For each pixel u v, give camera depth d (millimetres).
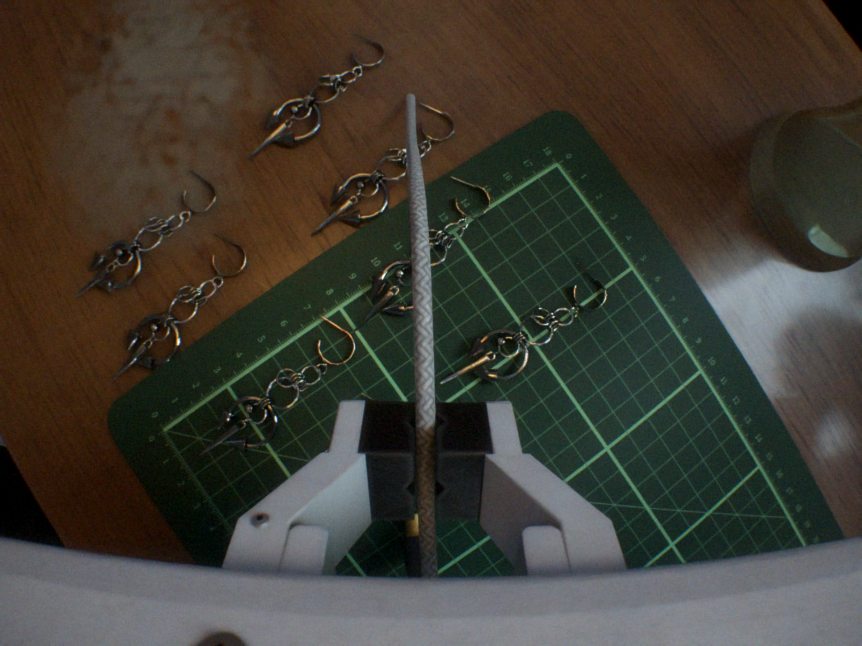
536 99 209
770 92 220
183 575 56
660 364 199
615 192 205
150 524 179
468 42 209
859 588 52
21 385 180
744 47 222
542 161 204
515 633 51
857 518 203
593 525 74
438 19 209
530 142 204
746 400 201
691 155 212
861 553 57
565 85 210
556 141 205
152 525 179
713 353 202
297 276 191
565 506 77
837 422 206
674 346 201
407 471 91
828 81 225
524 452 192
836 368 209
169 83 197
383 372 191
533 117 208
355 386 189
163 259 190
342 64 204
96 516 178
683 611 52
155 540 179
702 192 211
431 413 97
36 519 840
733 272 208
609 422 195
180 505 179
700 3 222
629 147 210
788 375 206
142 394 182
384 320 192
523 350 192
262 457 184
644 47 216
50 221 187
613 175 206
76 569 54
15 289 183
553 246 200
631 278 202
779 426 201
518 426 192
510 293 197
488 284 197
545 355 196
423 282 99
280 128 195
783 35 225
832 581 54
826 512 199
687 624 51
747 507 197
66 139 191
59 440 179
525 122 207
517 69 209
